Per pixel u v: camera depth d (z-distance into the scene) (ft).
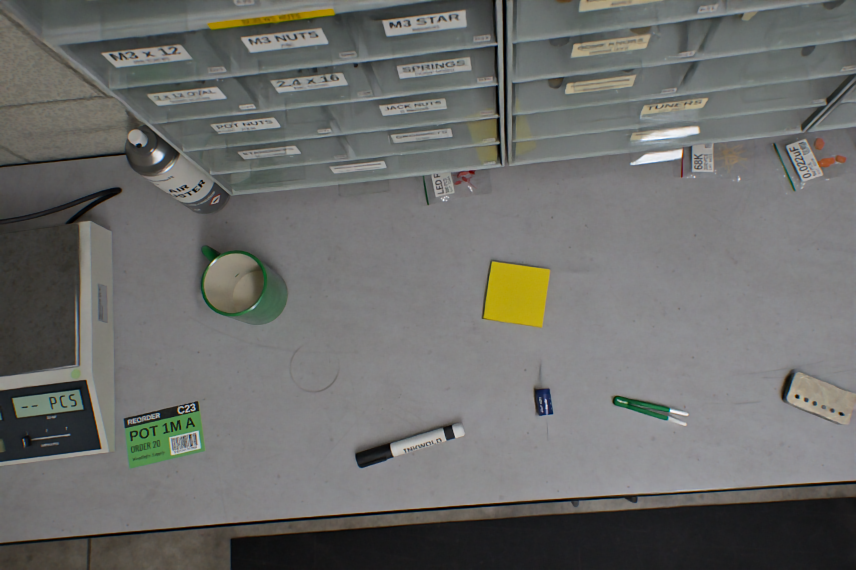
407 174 2.638
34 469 3.164
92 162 3.441
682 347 3.007
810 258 3.032
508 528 5.652
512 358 3.064
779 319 2.993
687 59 1.962
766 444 2.900
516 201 3.204
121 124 3.172
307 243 3.258
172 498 3.081
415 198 3.252
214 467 3.091
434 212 3.230
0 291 3.079
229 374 3.168
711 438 2.924
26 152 3.387
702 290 3.047
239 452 3.094
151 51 1.721
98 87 2.851
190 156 2.339
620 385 2.999
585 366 3.028
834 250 3.030
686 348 3.005
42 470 3.160
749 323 3.001
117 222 3.366
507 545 5.628
